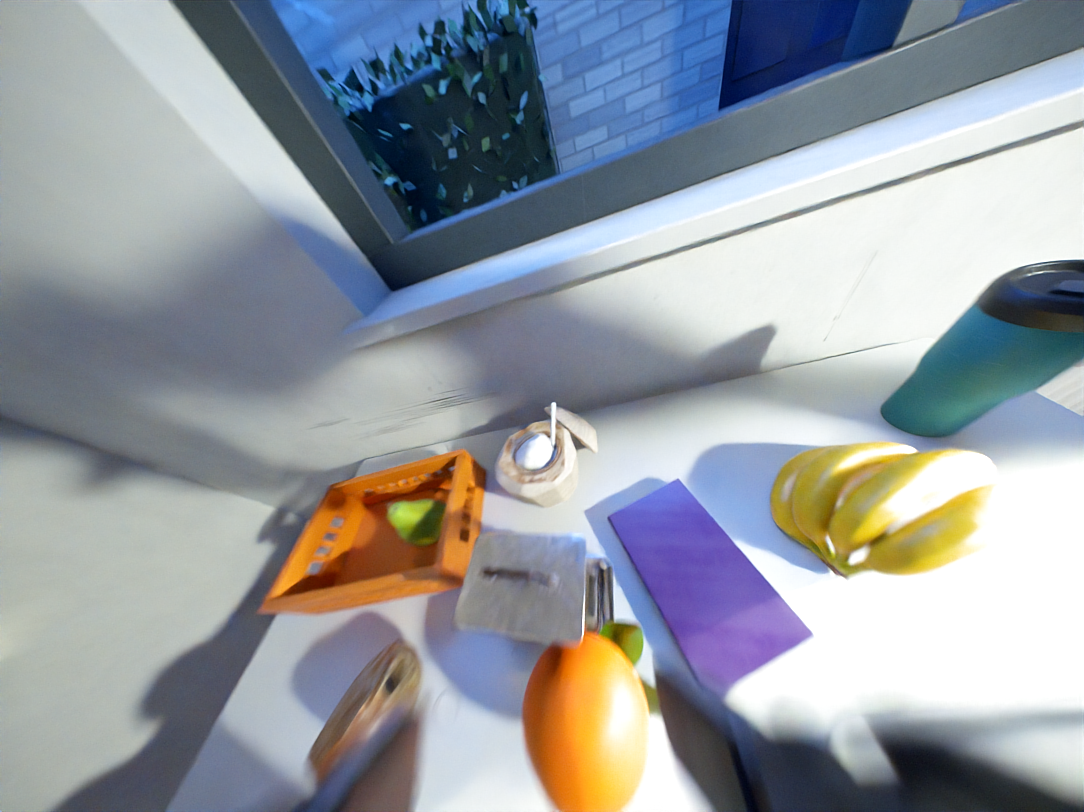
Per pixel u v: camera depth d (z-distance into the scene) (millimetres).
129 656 540
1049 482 257
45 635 469
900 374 371
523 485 324
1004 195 284
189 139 229
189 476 652
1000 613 215
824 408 369
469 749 249
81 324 350
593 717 170
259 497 754
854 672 216
